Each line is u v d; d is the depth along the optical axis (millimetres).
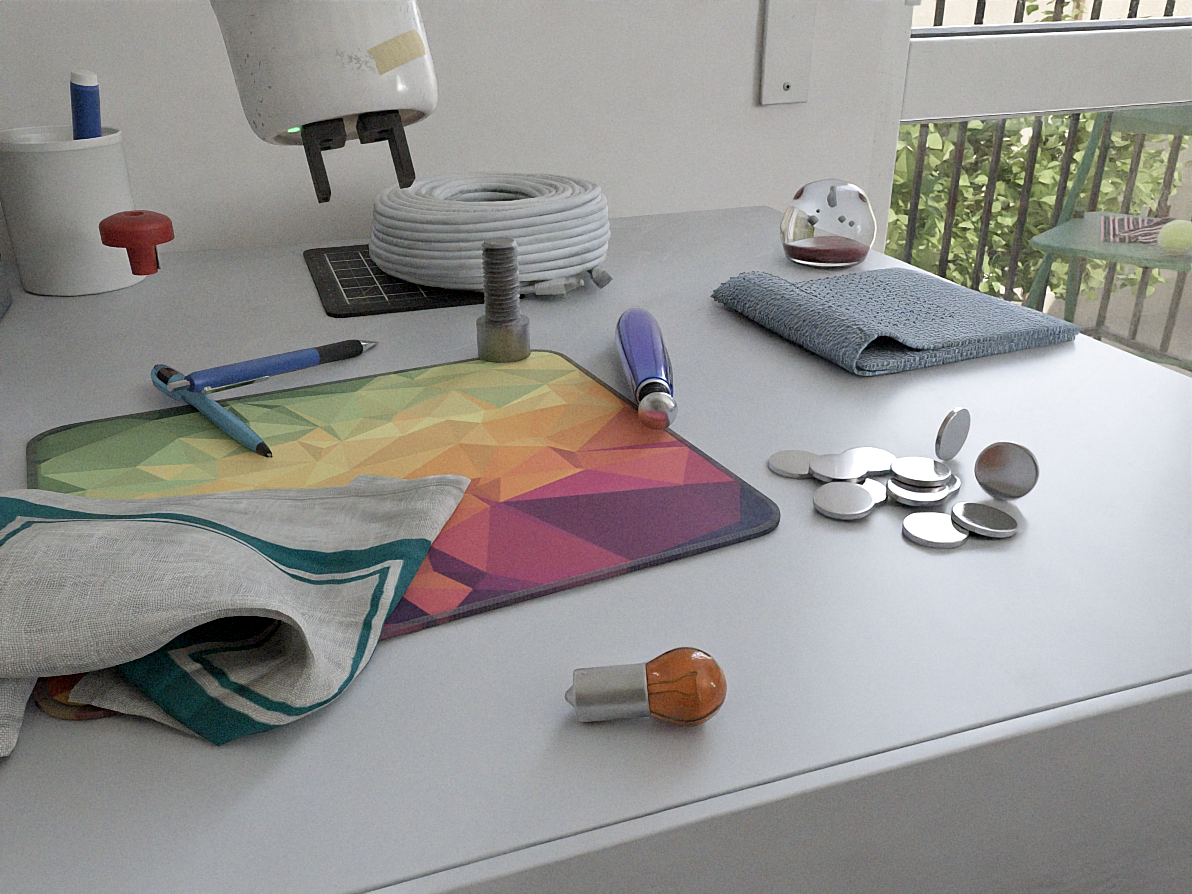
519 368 575
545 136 885
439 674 332
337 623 344
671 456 471
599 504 429
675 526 412
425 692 323
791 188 982
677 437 490
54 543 326
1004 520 415
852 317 580
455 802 281
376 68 386
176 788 287
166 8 758
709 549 399
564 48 861
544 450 477
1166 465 468
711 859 283
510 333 576
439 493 419
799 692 323
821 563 392
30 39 738
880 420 515
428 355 604
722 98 924
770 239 857
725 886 289
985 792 312
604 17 862
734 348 613
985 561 393
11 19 731
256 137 810
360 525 407
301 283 742
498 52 845
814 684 326
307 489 439
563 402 530
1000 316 629
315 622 343
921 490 433
